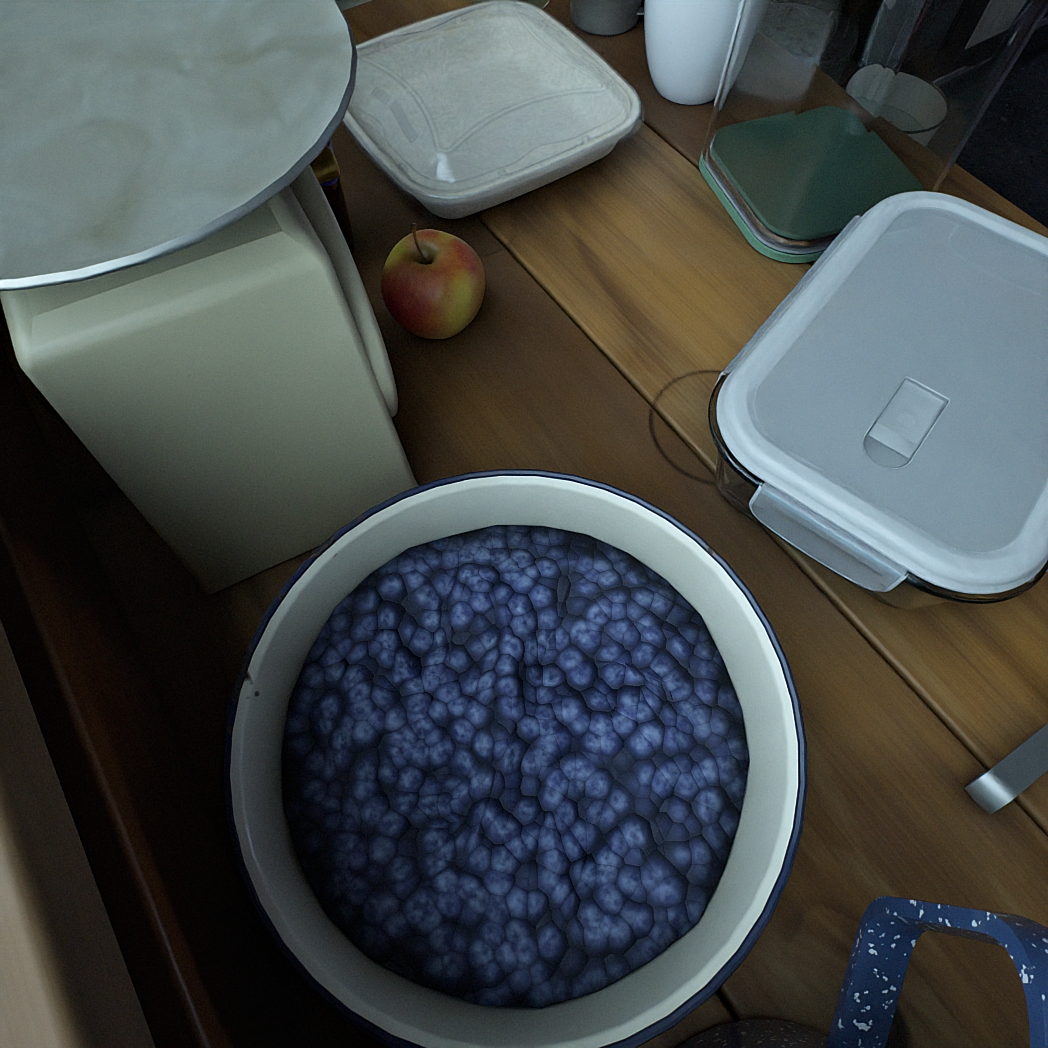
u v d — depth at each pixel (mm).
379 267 466
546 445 404
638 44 580
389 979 241
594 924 253
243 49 236
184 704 337
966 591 289
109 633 321
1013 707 339
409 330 418
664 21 489
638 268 467
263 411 282
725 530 380
